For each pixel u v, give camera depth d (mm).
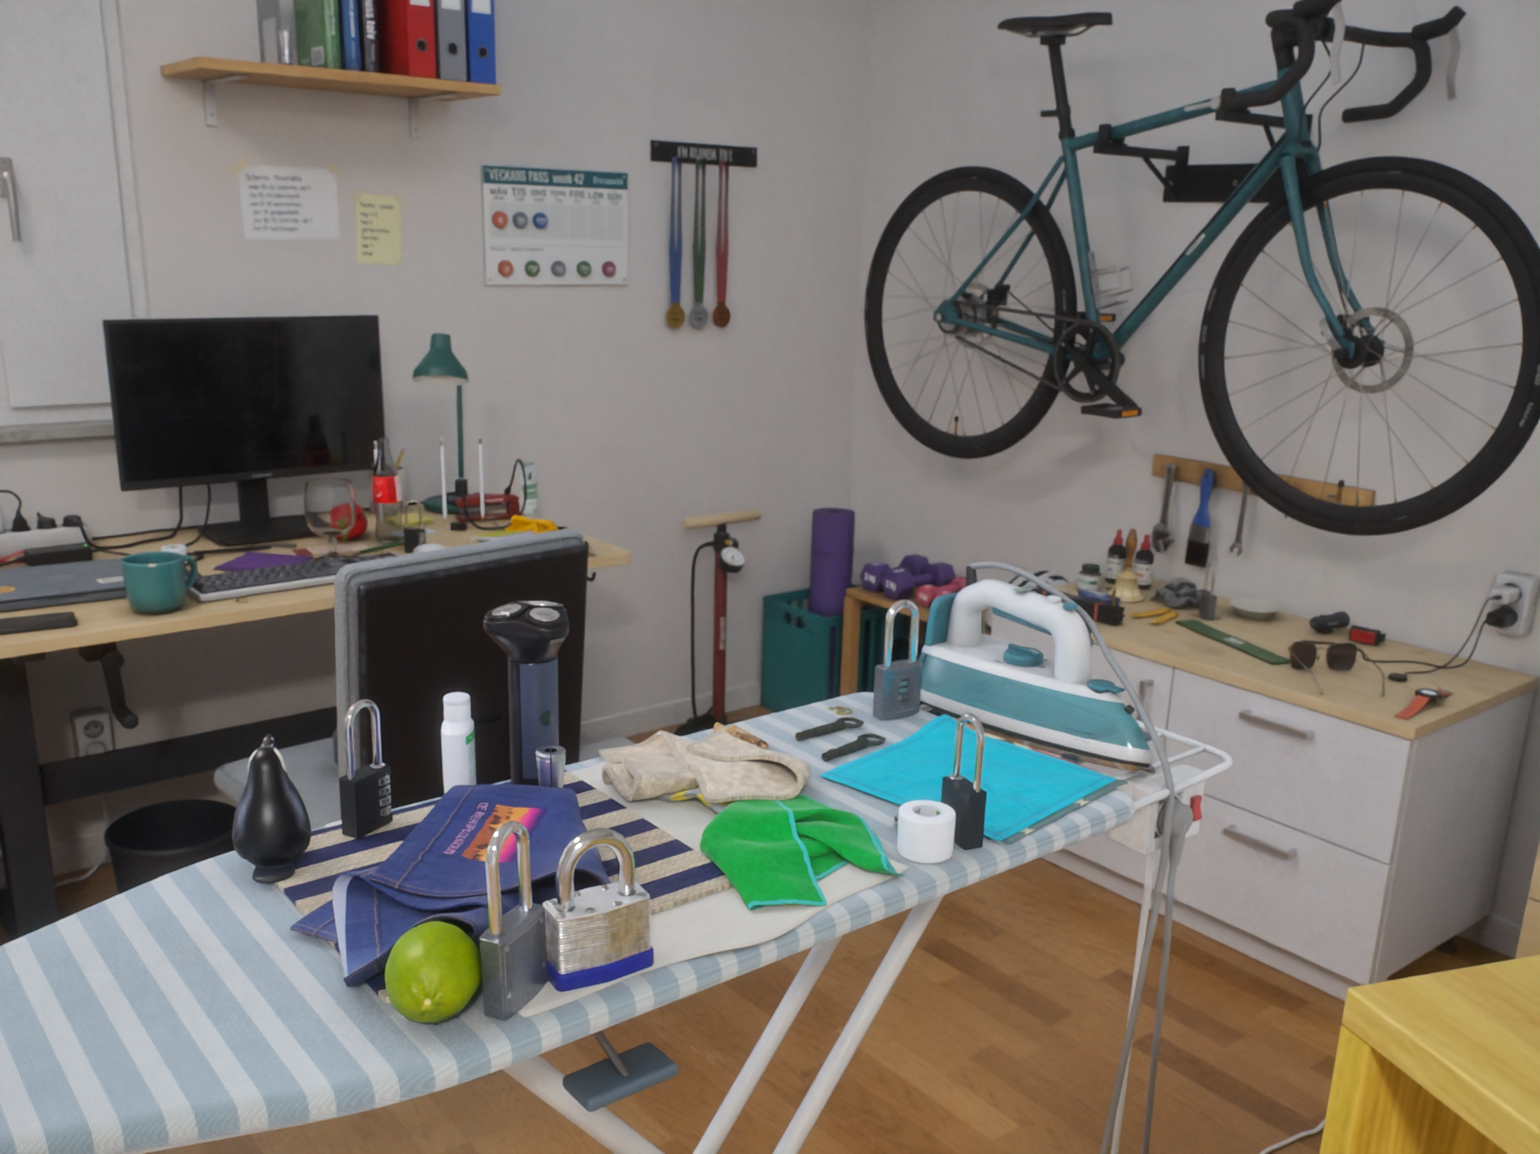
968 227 3551
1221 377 2745
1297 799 2489
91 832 2920
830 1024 2424
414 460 3182
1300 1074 2316
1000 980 2582
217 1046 788
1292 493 2663
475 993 850
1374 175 2429
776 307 3742
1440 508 2433
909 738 1287
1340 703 2396
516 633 1067
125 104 2658
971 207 3532
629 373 3495
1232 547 3019
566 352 3366
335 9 2650
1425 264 2647
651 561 3681
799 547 4007
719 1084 2246
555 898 866
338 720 1966
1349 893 2436
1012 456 3555
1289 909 2539
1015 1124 2165
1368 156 2701
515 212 3183
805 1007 2475
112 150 2651
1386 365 2739
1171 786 1252
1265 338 2938
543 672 1089
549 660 1091
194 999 835
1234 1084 2284
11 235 2579
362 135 2928
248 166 2798
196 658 2972
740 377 3722
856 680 3763
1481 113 2524
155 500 2840
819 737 1295
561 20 3150
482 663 2062
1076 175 2940
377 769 1054
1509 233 2267
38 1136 710
